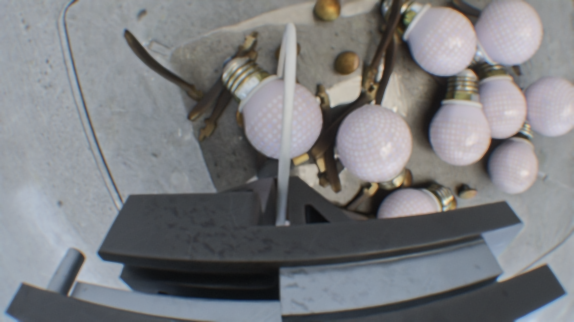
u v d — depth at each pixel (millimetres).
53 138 174
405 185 180
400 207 162
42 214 195
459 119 143
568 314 330
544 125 124
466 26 116
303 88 142
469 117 139
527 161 149
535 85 128
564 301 303
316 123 139
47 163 180
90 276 218
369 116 134
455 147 147
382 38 150
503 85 139
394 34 146
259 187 78
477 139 138
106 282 220
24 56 150
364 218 196
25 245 206
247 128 141
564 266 264
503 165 164
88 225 200
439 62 133
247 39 156
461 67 133
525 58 112
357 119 138
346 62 157
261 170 171
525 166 149
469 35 117
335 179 174
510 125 140
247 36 157
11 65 150
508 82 140
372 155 131
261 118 131
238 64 138
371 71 161
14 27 140
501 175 166
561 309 312
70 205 193
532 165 148
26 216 195
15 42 144
